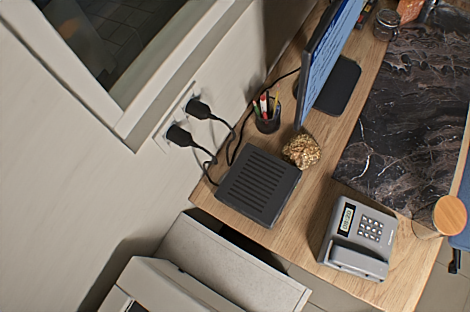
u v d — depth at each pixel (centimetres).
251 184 82.0
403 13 96.6
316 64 60.0
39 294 44.3
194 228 85.9
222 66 69.3
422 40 99.8
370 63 98.6
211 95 71.5
